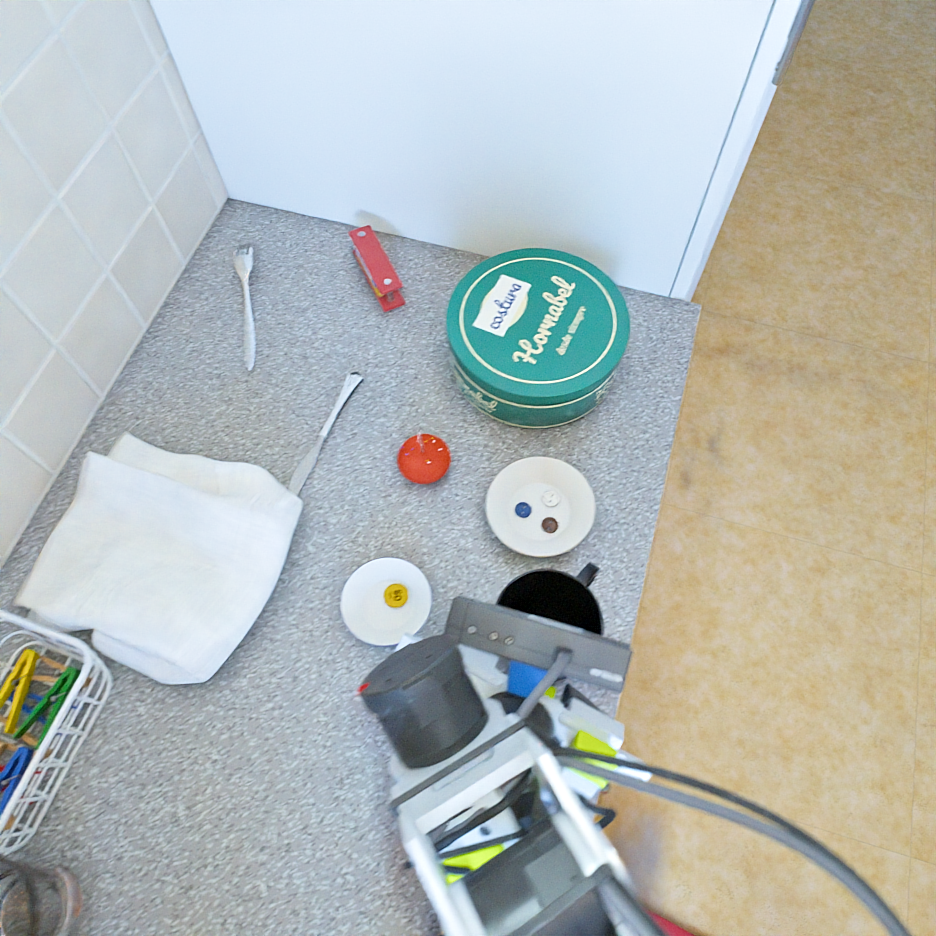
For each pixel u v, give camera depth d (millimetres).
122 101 713
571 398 725
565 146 716
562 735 498
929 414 1809
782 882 1364
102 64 676
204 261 890
